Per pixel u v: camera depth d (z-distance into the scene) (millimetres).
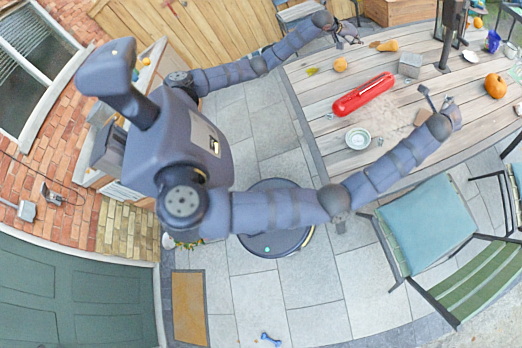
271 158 1731
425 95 372
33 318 481
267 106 2028
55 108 1103
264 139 1853
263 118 1975
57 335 569
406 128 647
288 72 1036
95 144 447
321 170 725
